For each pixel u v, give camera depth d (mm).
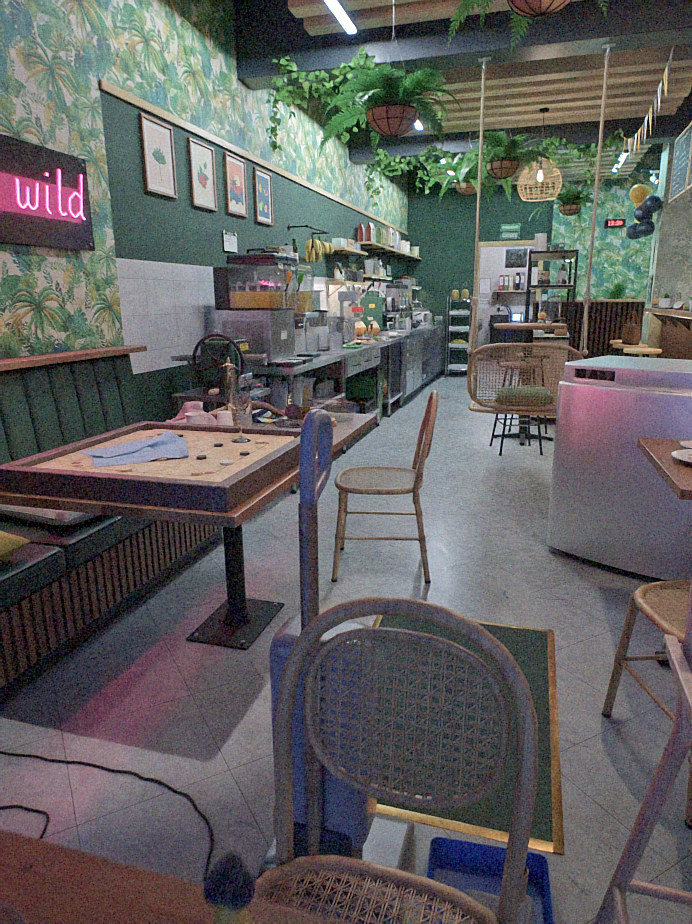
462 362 10731
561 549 3187
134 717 1999
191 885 588
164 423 2433
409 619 2585
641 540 2876
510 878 847
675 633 1595
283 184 5403
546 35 3898
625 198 9460
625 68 4830
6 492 1809
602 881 1423
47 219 2821
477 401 4542
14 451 2589
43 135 2804
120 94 3260
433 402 2786
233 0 4369
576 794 1673
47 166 2802
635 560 2912
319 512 3907
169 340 3873
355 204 7497
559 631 2490
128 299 3460
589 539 3053
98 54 3110
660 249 7357
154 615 2646
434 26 4058
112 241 3300
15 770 1777
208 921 554
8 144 2592
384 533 3548
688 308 5570
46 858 618
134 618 2623
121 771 1761
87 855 621
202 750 1849
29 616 2088
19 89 2662
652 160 9244
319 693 949
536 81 5222
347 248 6540
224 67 4308
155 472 1815
